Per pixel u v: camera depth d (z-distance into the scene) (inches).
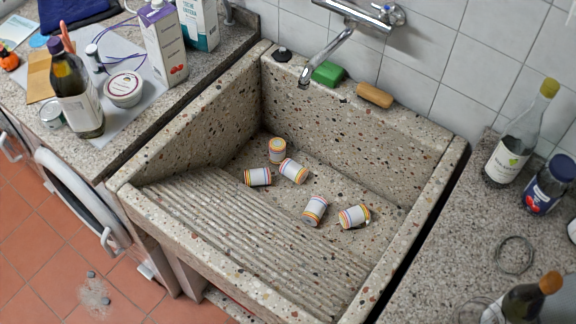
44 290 68.54
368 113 43.90
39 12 53.26
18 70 47.86
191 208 41.47
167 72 43.34
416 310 31.40
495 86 35.63
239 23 50.87
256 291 33.64
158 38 39.90
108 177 40.78
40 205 78.23
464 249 34.05
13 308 66.49
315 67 36.05
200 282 63.28
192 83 45.47
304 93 48.13
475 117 39.22
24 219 76.45
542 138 35.52
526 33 30.59
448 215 35.93
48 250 72.87
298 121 52.26
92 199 51.05
